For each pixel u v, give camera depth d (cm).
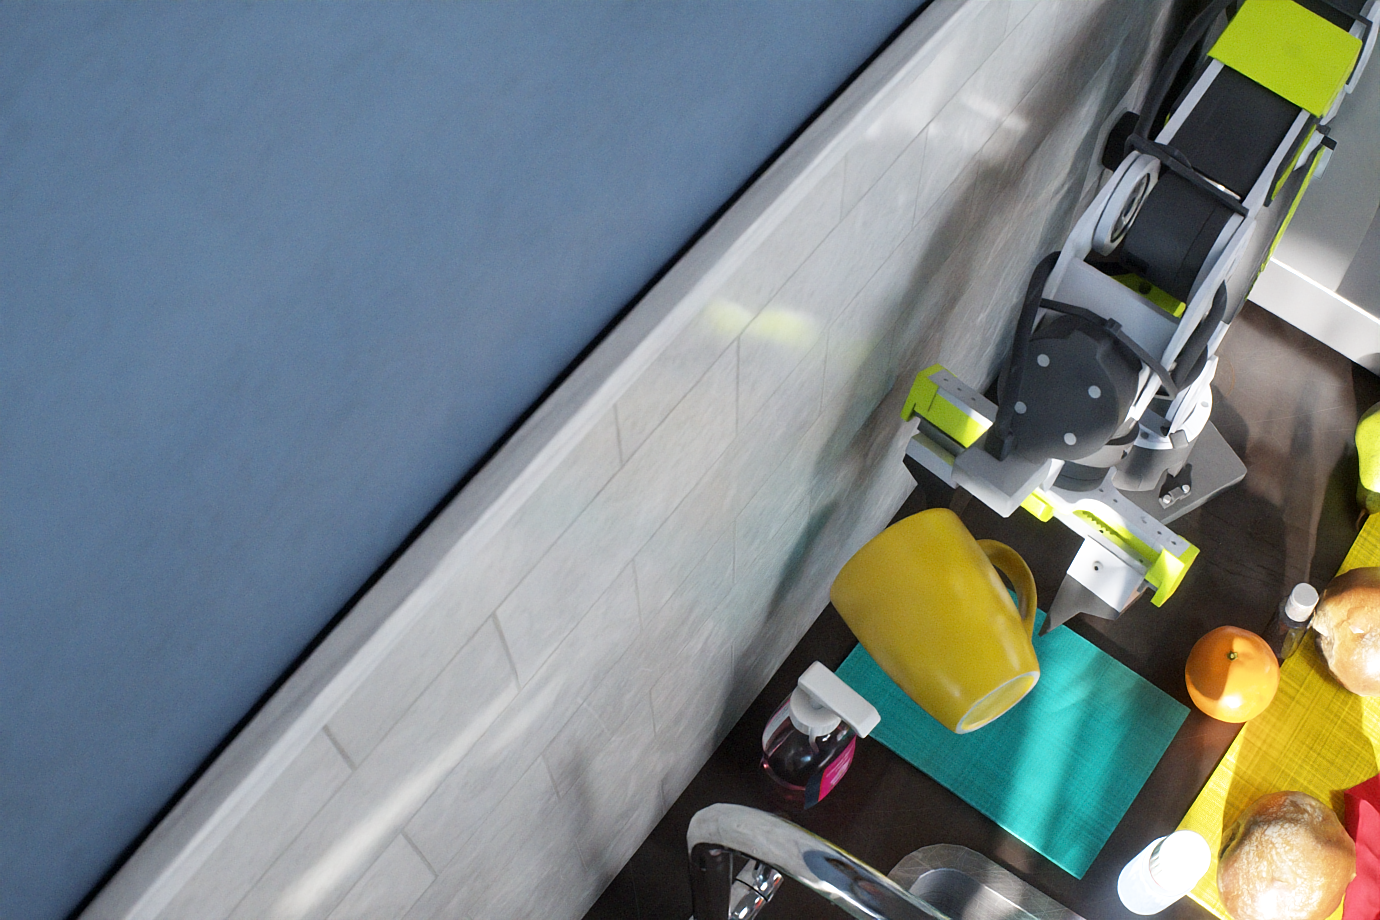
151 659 34.4
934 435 77.7
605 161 41.2
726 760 91.8
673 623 67.9
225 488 33.6
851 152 54.3
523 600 50.2
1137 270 64.7
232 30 25.5
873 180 58.3
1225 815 88.0
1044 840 87.7
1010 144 74.6
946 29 54.9
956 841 88.3
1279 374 107.5
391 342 36.7
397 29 29.9
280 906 45.8
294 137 29.0
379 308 35.3
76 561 29.8
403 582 41.9
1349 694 92.2
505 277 39.9
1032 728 91.9
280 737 39.2
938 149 63.8
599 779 71.7
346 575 41.1
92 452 28.5
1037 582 98.2
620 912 86.4
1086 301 64.1
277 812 42.0
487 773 56.7
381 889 53.3
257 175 28.6
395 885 54.4
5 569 27.7
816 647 96.1
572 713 62.0
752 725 93.1
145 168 25.6
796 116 51.4
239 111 27.0
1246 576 97.9
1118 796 89.0
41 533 28.3
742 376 57.4
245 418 32.8
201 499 32.9
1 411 25.4
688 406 54.0
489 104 34.5
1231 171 63.9
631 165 42.7
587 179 40.9
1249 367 107.9
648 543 58.5
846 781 90.8
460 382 41.0
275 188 29.3
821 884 51.3
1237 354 108.6
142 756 36.2
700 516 62.5
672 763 83.8
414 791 50.9
